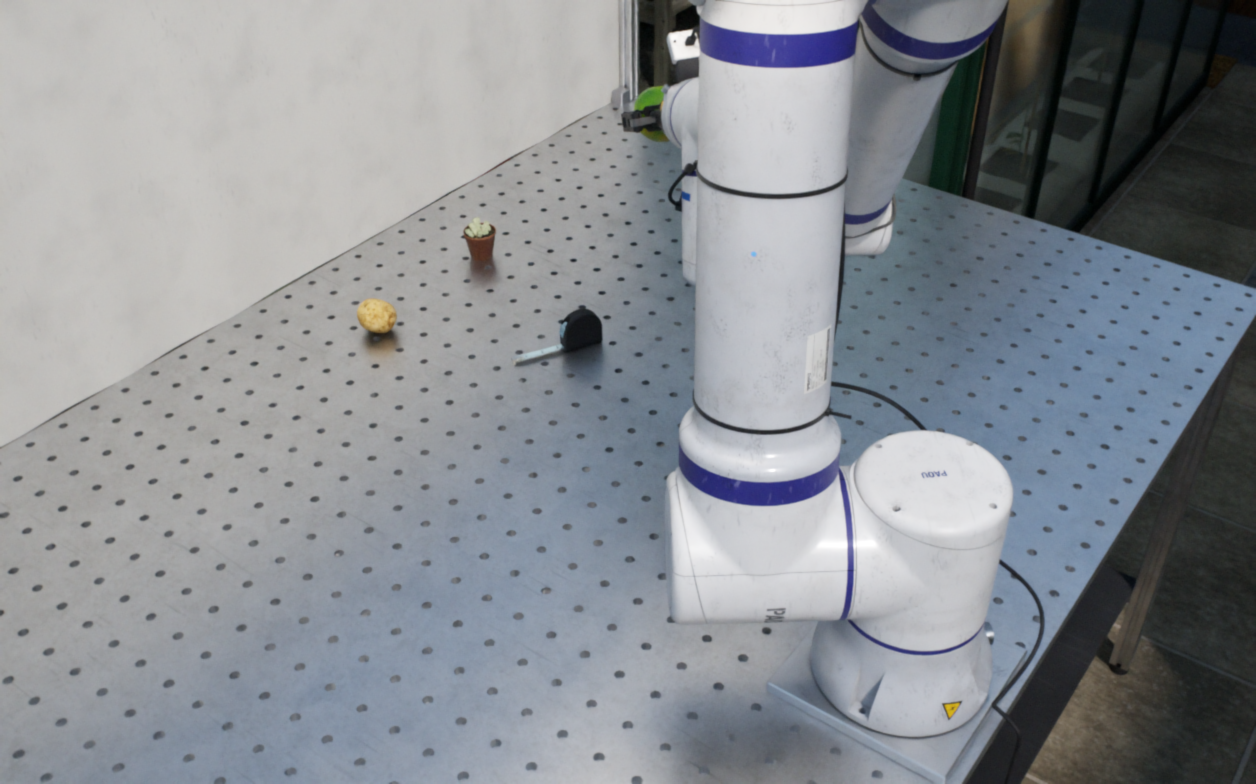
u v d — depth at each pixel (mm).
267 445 1775
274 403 1852
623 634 1504
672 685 1444
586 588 1562
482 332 1995
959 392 1879
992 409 1847
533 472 1733
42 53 1610
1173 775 2436
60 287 1755
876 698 1355
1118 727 2525
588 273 2133
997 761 2182
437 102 2238
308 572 1581
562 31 2451
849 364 1933
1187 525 2985
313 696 1429
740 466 1191
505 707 1419
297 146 2013
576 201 2326
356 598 1547
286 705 1419
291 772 1360
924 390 1882
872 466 1285
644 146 2506
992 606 1542
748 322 1131
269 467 1738
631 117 1699
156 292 1892
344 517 1660
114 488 1702
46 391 1798
